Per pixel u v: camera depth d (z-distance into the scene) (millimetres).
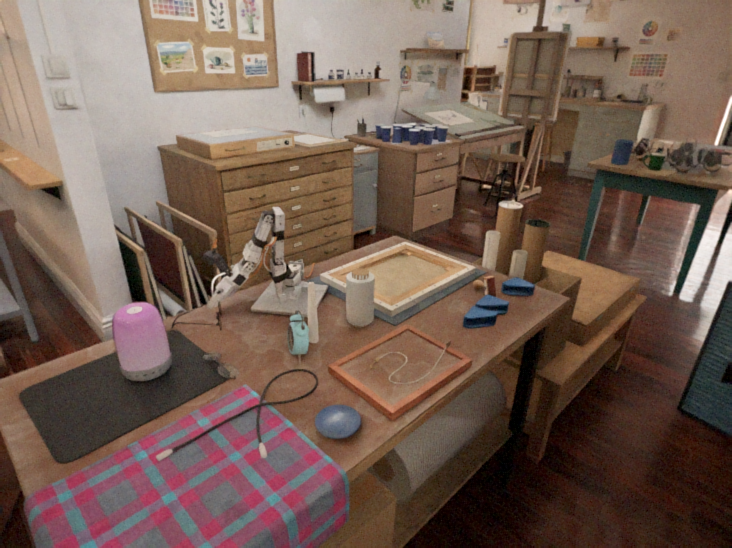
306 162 2812
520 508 1576
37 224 2956
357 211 3671
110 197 2788
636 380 2205
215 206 2550
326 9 3421
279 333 1161
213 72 2970
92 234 2182
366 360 1041
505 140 4287
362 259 1523
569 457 1778
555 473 1710
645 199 4153
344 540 1000
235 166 2467
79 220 2124
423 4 4094
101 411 898
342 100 3801
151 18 2626
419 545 1453
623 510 1574
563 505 1588
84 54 2468
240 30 3007
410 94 4350
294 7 3235
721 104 5148
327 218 3086
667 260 3505
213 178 2466
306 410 914
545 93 4602
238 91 3143
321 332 1168
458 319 1234
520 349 1644
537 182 5584
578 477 1694
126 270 2617
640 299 2098
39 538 670
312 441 842
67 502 720
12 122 2522
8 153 2582
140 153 2828
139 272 2424
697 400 1947
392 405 909
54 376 992
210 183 2509
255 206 2665
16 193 3205
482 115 4520
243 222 2633
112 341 1120
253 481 760
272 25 3151
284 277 1244
